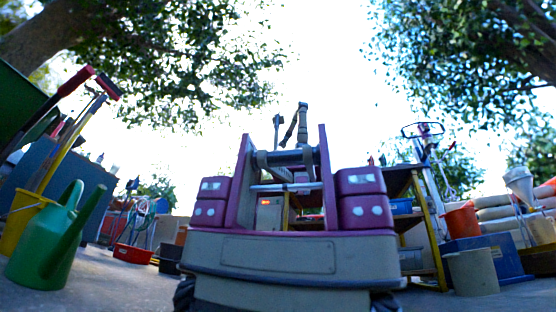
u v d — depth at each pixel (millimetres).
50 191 1124
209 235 434
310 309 296
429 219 962
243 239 402
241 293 346
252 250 382
